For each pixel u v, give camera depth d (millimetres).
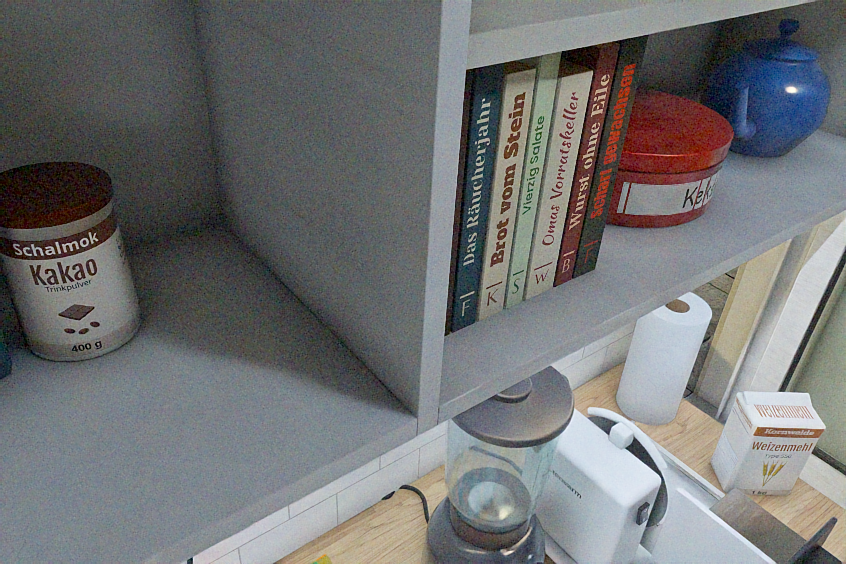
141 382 473
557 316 562
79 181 459
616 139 546
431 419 469
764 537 1002
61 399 456
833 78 922
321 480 425
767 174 820
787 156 869
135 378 476
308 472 416
